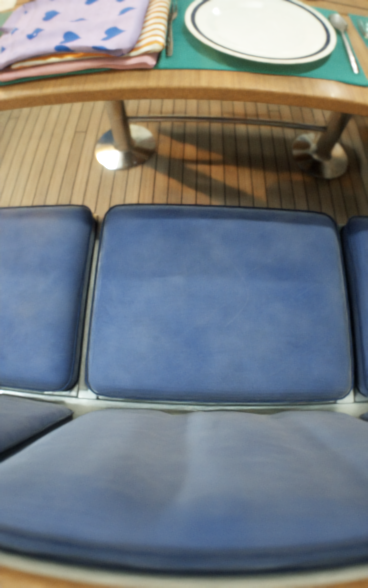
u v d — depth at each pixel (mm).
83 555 171
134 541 180
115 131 1163
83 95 437
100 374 570
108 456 297
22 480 225
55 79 436
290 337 578
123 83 427
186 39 458
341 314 595
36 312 598
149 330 585
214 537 182
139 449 330
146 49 416
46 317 596
